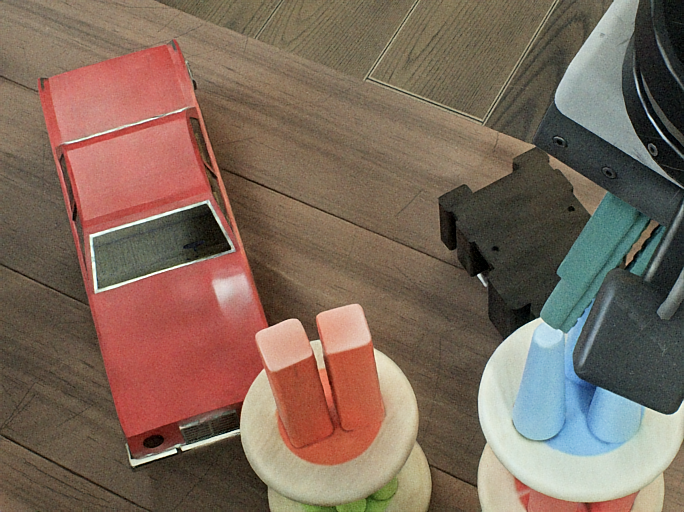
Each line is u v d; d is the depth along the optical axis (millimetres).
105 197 739
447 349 759
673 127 340
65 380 768
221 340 717
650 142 349
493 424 560
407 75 1821
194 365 711
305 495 632
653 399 308
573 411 559
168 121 762
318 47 1857
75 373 770
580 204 741
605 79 361
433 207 806
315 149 833
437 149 826
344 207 811
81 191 742
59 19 900
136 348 718
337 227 804
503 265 726
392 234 799
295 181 822
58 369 772
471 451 728
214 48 878
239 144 839
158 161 748
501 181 752
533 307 711
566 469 548
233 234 740
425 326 767
